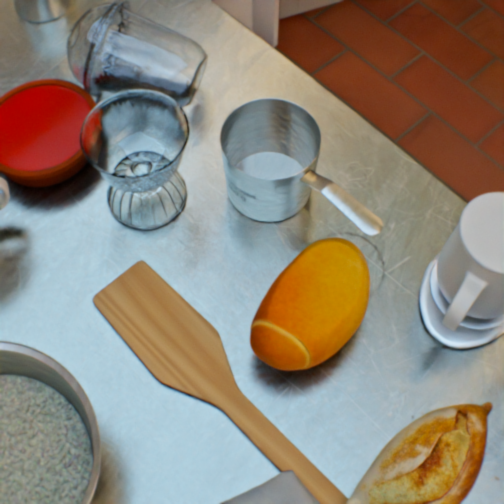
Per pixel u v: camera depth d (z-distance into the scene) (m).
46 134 0.748
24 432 0.597
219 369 0.660
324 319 0.624
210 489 0.618
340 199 0.658
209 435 0.640
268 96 0.809
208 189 0.754
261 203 0.705
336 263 0.652
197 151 0.775
